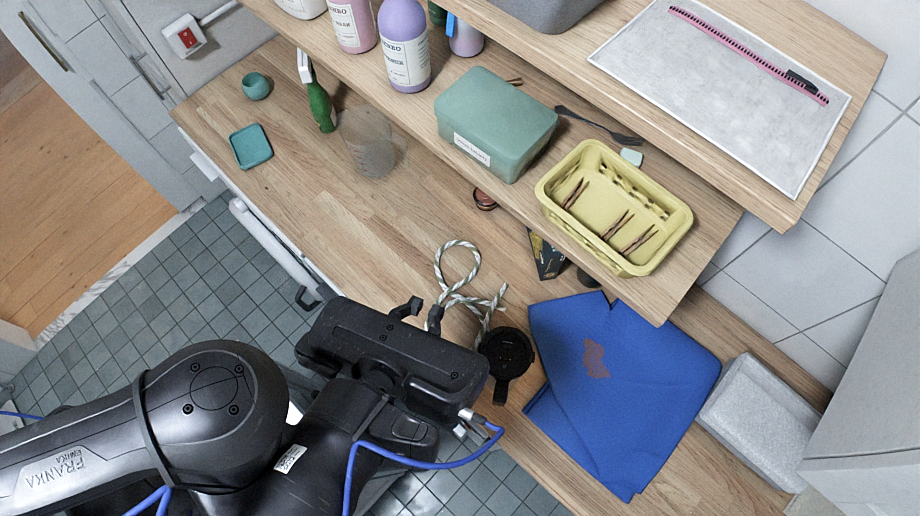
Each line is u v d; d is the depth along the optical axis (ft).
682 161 1.372
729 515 2.755
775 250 2.627
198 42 3.813
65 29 4.036
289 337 6.229
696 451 2.925
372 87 2.744
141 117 5.333
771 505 2.769
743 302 3.161
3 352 5.543
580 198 2.407
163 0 3.449
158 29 3.572
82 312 6.348
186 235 6.871
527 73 2.788
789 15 1.582
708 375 2.942
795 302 2.782
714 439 2.954
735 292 3.153
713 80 1.433
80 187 7.255
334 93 4.175
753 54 1.453
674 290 2.214
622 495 2.749
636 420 2.954
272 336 6.234
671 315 3.311
